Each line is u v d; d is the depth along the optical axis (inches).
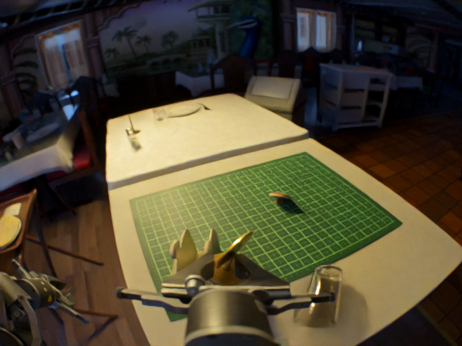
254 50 145.22
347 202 25.45
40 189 76.41
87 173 57.75
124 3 85.27
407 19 153.74
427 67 180.18
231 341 4.38
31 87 96.92
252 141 37.32
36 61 87.36
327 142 92.39
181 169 33.86
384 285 16.80
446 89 211.36
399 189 67.53
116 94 103.88
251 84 62.92
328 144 91.19
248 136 38.95
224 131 40.94
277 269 19.32
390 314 14.35
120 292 6.60
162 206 26.31
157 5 96.87
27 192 51.50
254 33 135.07
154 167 32.68
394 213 23.60
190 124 44.43
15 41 69.27
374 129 102.51
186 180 30.15
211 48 133.43
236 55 74.44
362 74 77.80
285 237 22.16
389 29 163.11
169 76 136.91
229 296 5.96
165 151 36.47
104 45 103.17
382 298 15.79
